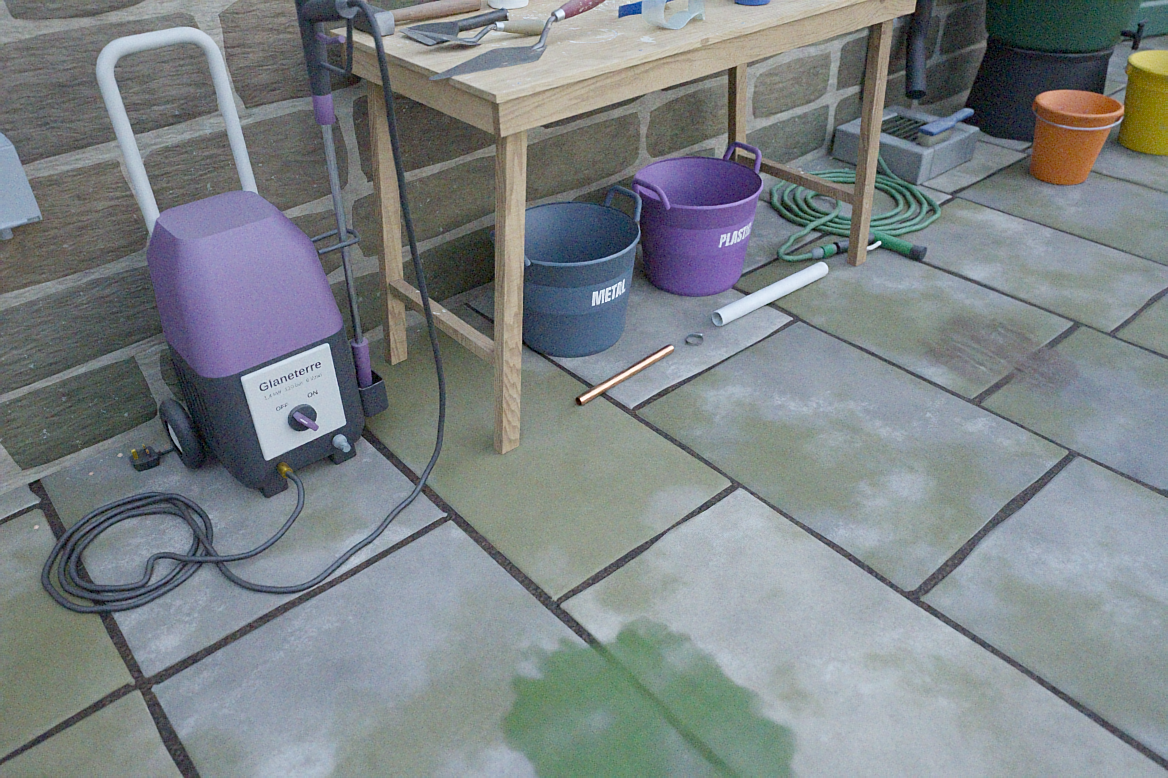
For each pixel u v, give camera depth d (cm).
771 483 175.7
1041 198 281.1
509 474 179.4
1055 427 188.1
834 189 240.7
